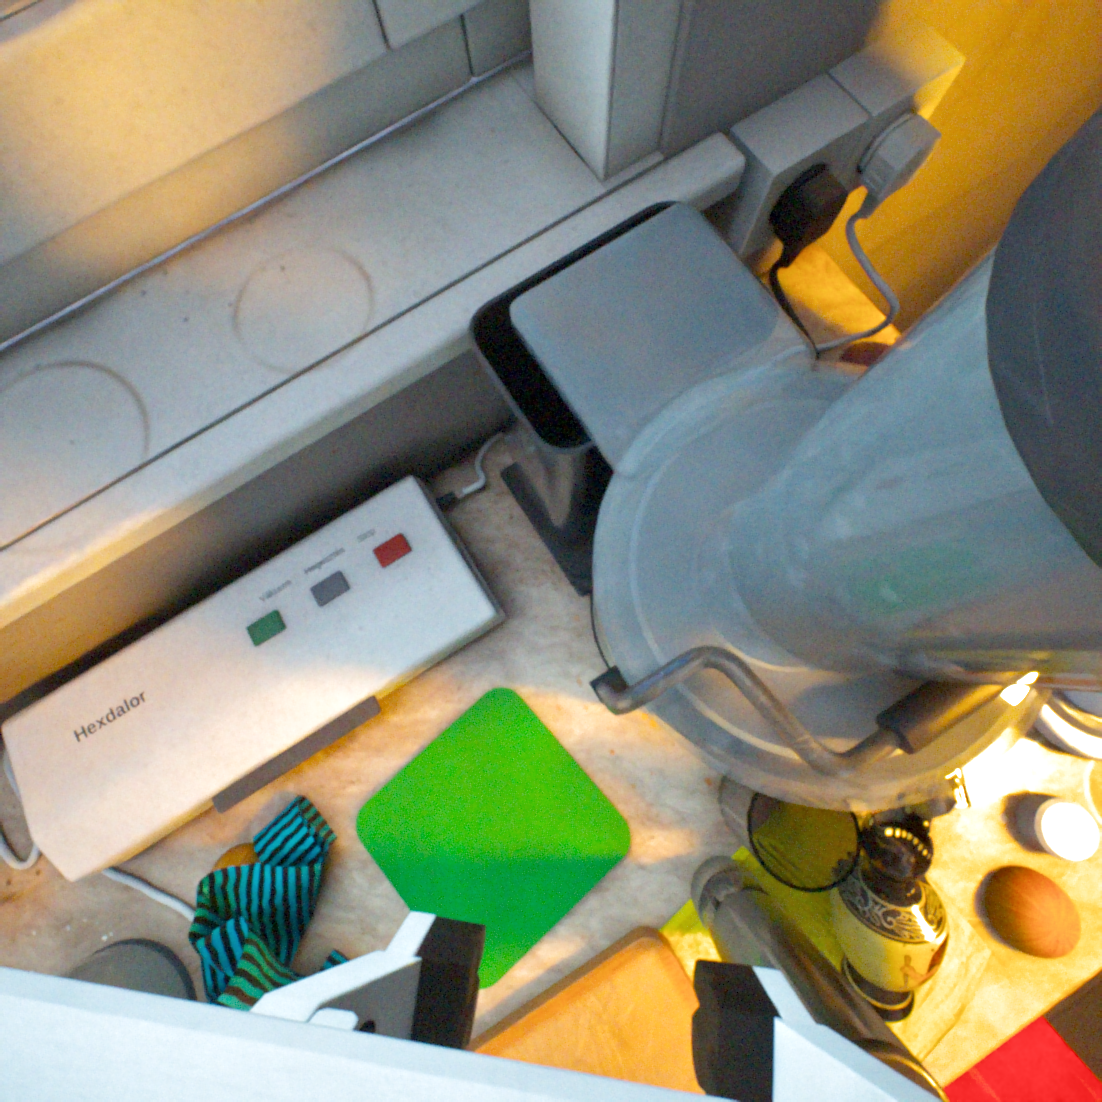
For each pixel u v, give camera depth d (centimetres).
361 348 29.4
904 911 31.3
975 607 10.4
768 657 24.9
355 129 31.4
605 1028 37.2
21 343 30.9
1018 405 6.6
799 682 24.1
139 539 29.3
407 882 41.5
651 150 30.7
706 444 24.2
